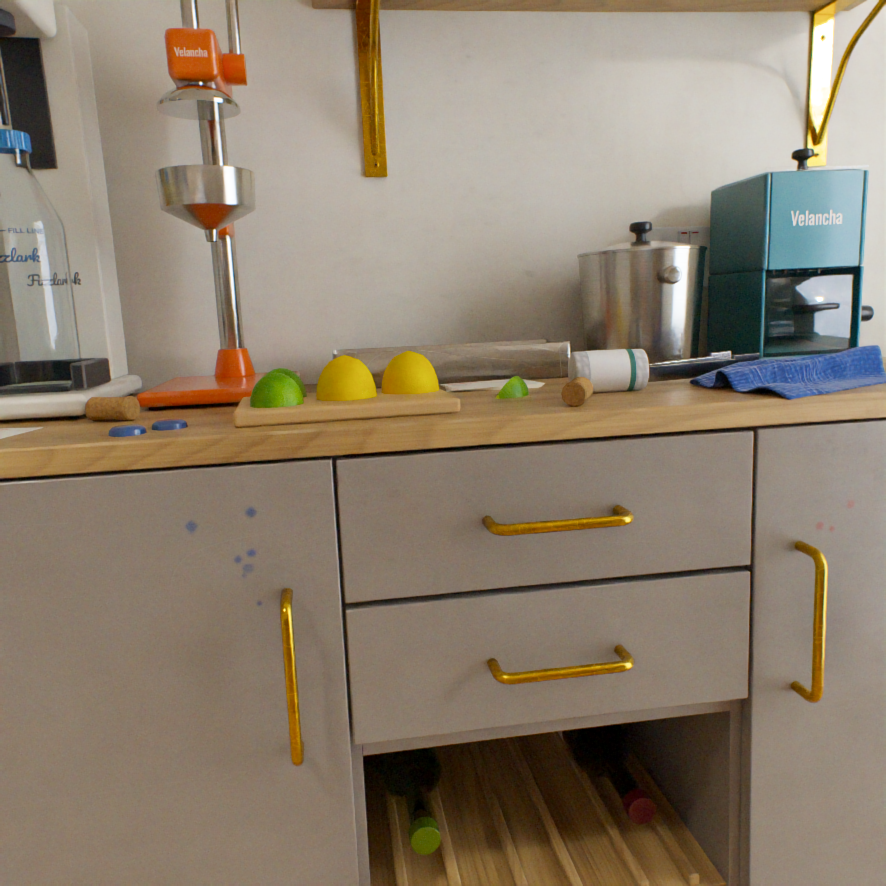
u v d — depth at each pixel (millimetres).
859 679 757
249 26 983
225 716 666
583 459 678
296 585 657
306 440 637
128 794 664
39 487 612
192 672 655
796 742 758
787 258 959
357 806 719
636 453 685
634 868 806
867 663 756
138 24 964
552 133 1061
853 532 730
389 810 913
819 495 719
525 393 800
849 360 806
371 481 652
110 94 971
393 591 671
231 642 656
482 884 808
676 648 722
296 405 686
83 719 647
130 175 989
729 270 1032
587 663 711
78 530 622
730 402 691
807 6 1067
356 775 714
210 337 1035
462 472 663
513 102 1047
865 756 772
